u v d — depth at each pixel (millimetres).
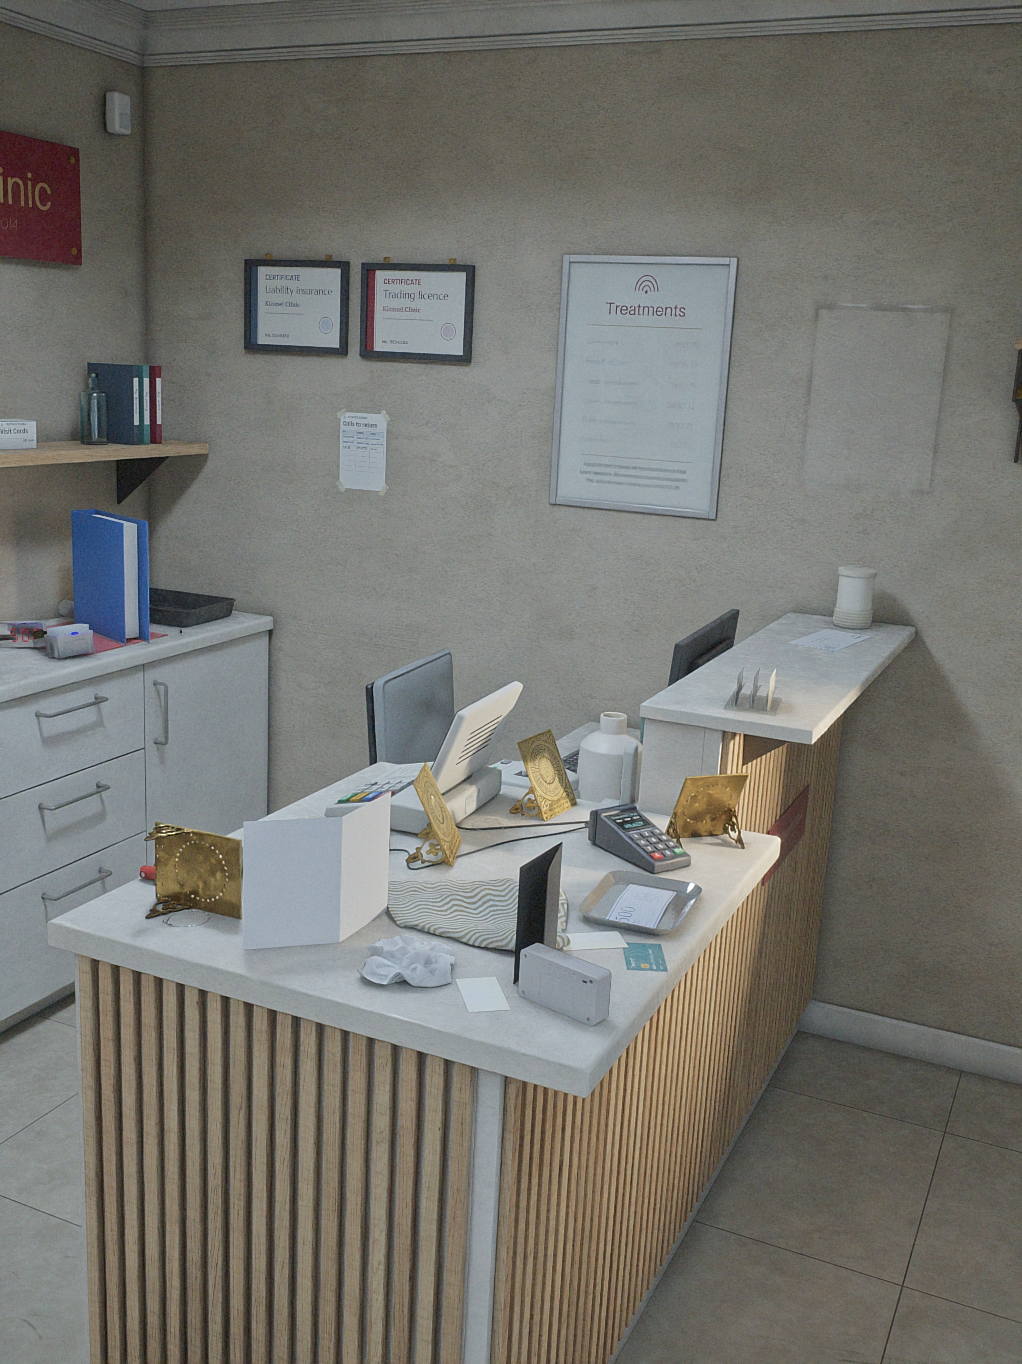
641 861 2126
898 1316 2481
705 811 2251
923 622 3215
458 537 3694
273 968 1728
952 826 3281
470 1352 1704
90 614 3603
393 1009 1636
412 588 3786
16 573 3664
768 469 3300
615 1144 2037
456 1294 1676
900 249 3075
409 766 2492
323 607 3923
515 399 3544
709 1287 2533
